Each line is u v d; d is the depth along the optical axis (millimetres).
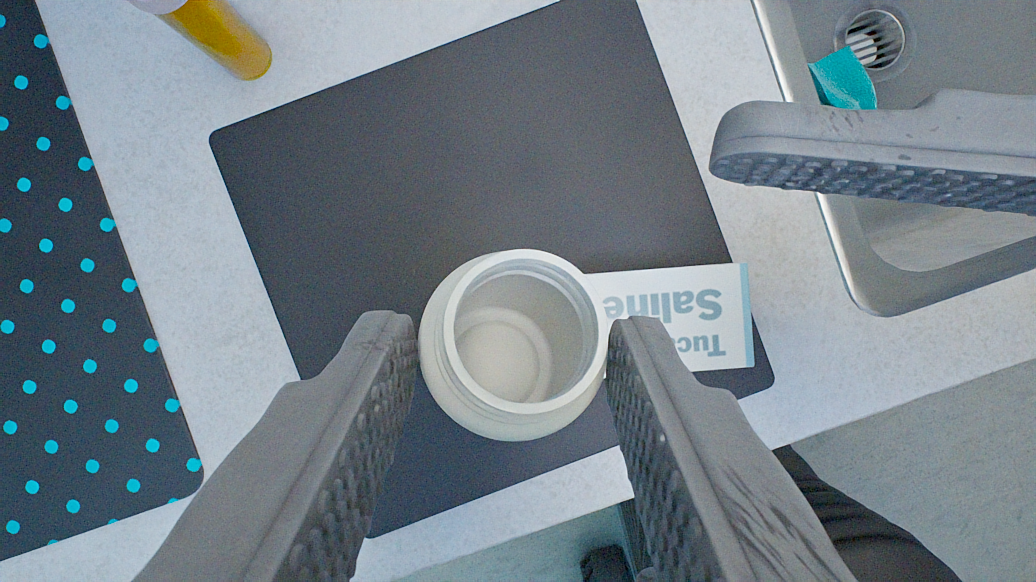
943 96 90
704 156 321
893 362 325
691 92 320
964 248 349
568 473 324
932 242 398
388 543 323
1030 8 487
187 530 57
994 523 1254
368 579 323
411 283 316
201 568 52
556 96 315
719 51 320
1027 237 324
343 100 314
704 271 273
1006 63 488
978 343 325
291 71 317
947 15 487
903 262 367
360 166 315
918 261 356
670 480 73
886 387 325
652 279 273
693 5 319
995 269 322
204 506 60
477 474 319
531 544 1242
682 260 318
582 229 317
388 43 317
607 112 316
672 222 318
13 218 314
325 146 314
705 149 321
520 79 315
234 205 314
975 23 487
